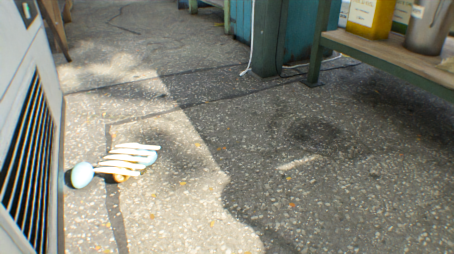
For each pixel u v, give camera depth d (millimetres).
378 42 1120
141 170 838
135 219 687
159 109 1154
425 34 970
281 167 855
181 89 1320
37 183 461
